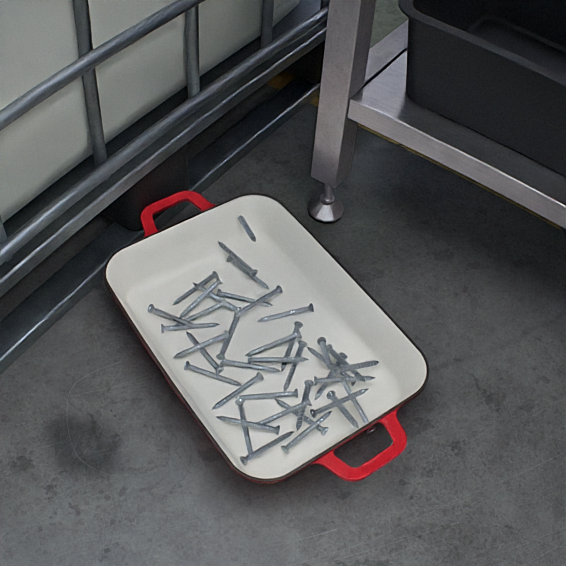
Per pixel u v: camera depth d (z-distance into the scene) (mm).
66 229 798
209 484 756
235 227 964
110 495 738
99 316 890
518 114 756
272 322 894
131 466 763
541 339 904
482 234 1019
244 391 829
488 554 714
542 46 963
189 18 825
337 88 841
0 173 707
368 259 975
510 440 807
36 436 776
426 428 814
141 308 895
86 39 689
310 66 1163
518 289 957
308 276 927
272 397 822
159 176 920
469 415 828
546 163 780
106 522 718
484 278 966
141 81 835
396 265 971
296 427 788
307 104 1189
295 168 1084
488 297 945
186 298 910
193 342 863
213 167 1040
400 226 1019
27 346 846
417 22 751
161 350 852
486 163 783
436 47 760
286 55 1037
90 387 823
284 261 953
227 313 899
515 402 841
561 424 822
